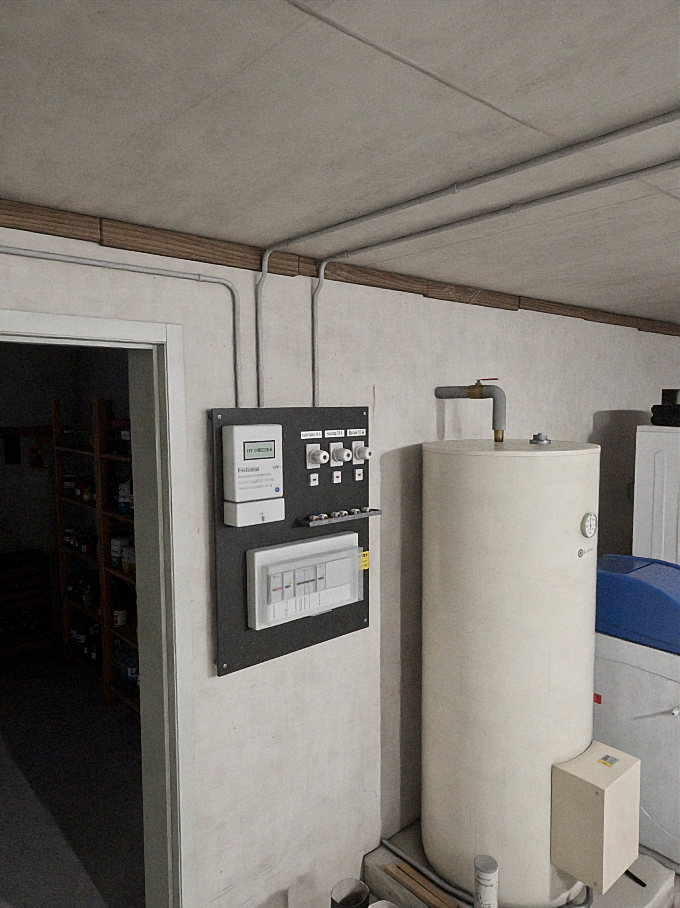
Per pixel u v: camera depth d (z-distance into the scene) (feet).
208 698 6.250
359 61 2.839
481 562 6.735
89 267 5.230
